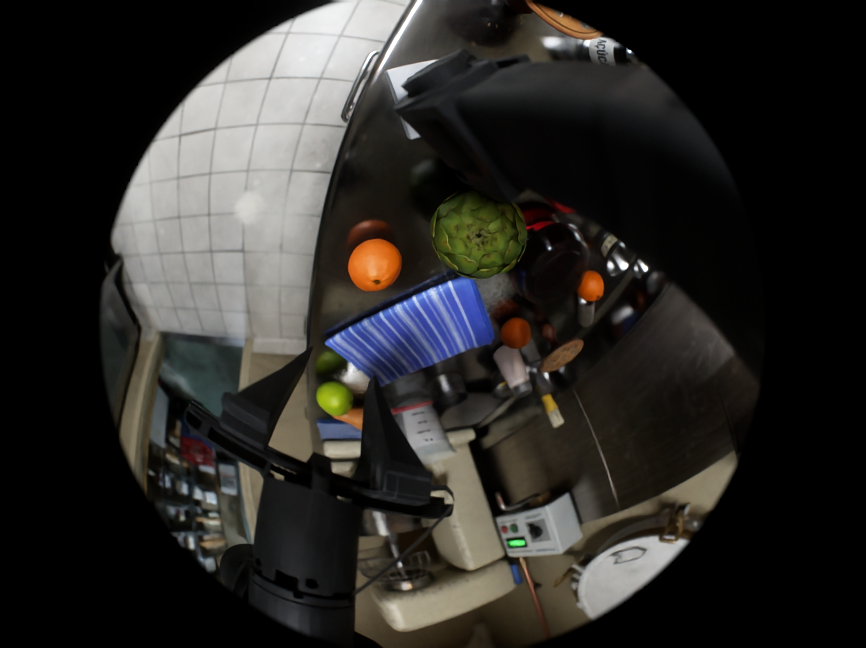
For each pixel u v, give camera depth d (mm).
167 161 449
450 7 85
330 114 711
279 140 712
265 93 504
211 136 517
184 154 489
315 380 472
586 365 602
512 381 506
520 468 790
